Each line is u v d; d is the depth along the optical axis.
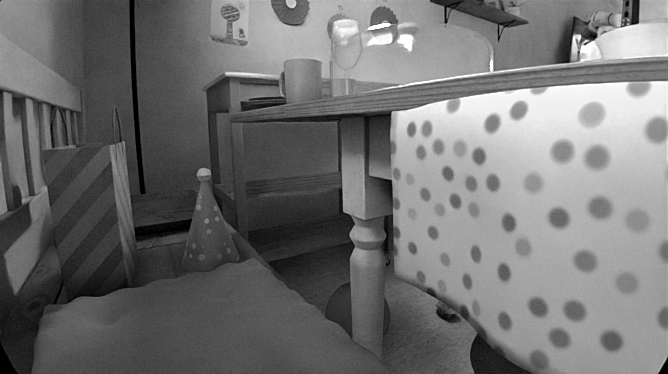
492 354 0.766
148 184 1.625
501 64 3.149
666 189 0.146
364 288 0.559
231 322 0.349
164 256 0.623
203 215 0.570
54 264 0.562
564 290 0.191
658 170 0.149
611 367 0.165
